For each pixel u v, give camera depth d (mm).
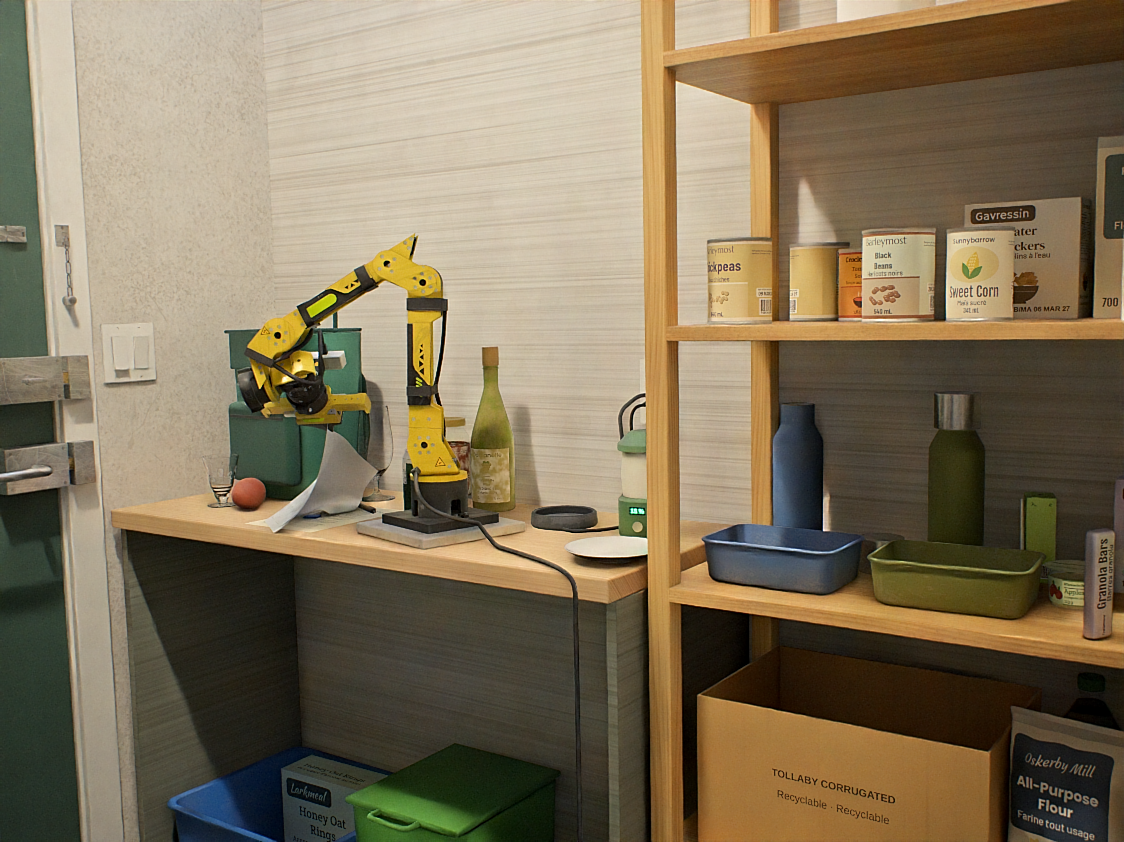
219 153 2382
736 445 1905
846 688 1763
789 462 1712
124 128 2197
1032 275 1487
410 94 2241
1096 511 1594
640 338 1993
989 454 1670
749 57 1442
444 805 1963
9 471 1995
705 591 1538
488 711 2279
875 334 1361
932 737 1692
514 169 2114
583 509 1972
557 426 2114
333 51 2349
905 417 1736
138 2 2210
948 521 1583
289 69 2428
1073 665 1631
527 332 2133
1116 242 1412
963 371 1680
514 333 2150
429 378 1826
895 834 1449
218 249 2390
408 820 1919
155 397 2279
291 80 2428
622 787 1587
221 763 2406
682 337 1512
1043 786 1379
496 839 1951
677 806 1607
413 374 1826
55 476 2067
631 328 2001
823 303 1668
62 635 2137
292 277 2485
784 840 1541
